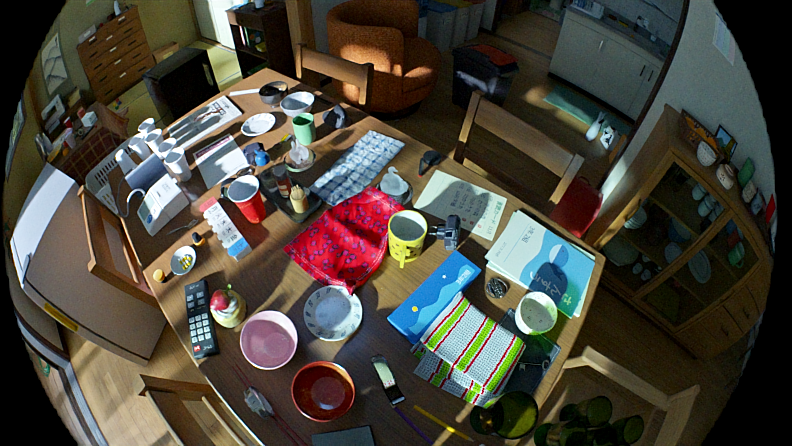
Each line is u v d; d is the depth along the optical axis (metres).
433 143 1.984
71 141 1.433
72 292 0.650
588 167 1.926
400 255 0.667
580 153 0.745
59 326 1.020
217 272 0.658
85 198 0.637
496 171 0.984
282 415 0.484
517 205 0.796
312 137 0.896
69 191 0.614
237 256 0.667
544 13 4.384
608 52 2.061
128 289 0.618
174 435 0.338
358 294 0.644
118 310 0.893
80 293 0.691
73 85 2.108
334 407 0.489
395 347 0.578
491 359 0.543
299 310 0.617
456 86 2.135
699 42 0.608
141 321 1.031
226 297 0.562
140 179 0.739
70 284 0.642
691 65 0.713
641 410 0.557
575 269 0.668
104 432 0.760
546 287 0.642
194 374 1.088
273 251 0.699
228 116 1.011
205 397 0.540
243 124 0.958
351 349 0.573
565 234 0.742
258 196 0.688
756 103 0.416
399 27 2.040
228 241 0.682
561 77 2.573
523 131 0.840
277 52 2.048
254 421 0.470
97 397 0.878
